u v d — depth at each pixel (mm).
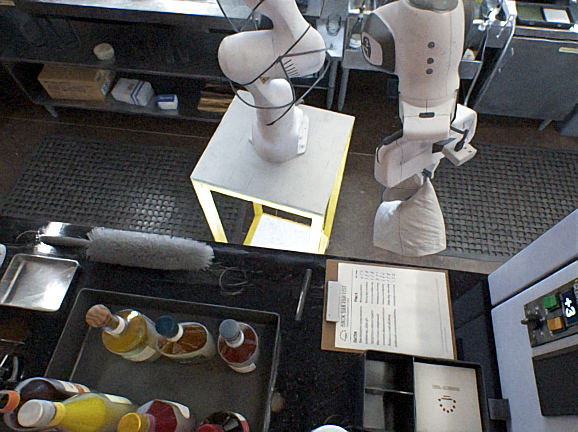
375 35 558
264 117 1015
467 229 2230
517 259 819
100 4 1816
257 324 898
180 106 2478
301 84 2532
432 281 956
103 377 839
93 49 2227
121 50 2224
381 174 633
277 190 1106
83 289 850
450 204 2326
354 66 2176
